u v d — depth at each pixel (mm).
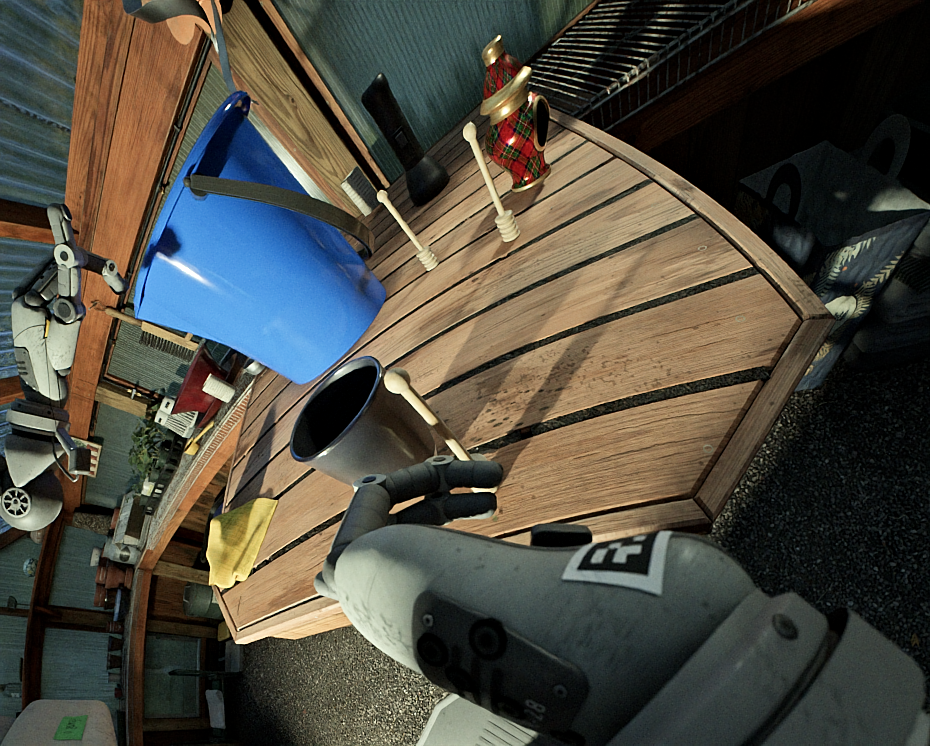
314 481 320
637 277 101
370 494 118
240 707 2126
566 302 138
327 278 211
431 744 843
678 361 102
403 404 152
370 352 279
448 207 200
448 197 199
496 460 187
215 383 600
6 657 1162
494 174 150
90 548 1575
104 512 1557
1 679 1135
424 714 1175
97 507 1492
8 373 452
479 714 761
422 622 68
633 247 95
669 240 79
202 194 92
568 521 162
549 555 54
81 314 113
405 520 141
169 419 851
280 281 196
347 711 1420
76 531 1479
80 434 880
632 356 119
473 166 167
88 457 190
